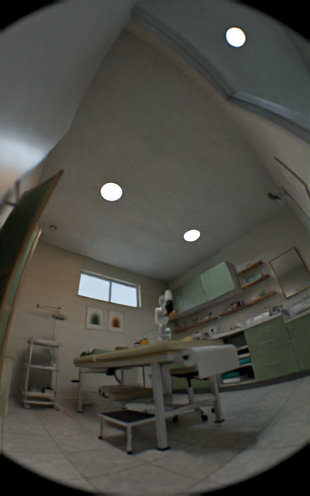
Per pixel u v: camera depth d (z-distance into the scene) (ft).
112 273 12.096
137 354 3.657
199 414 4.090
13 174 1.787
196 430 2.861
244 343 8.302
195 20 2.894
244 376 6.782
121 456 1.865
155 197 8.219
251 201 8.696
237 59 3.789
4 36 0.402
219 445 1.907
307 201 4.188
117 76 4.294
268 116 2.455
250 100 2.887
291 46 2.940
